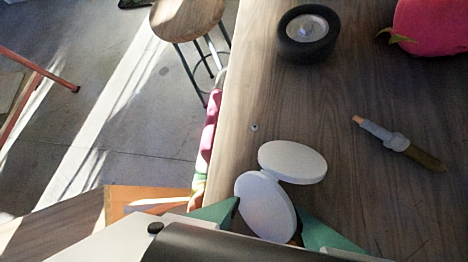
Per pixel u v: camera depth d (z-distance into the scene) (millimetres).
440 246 135
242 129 200
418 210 145
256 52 231
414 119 167
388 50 195
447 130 159
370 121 163
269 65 220
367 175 160
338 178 164
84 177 1250
